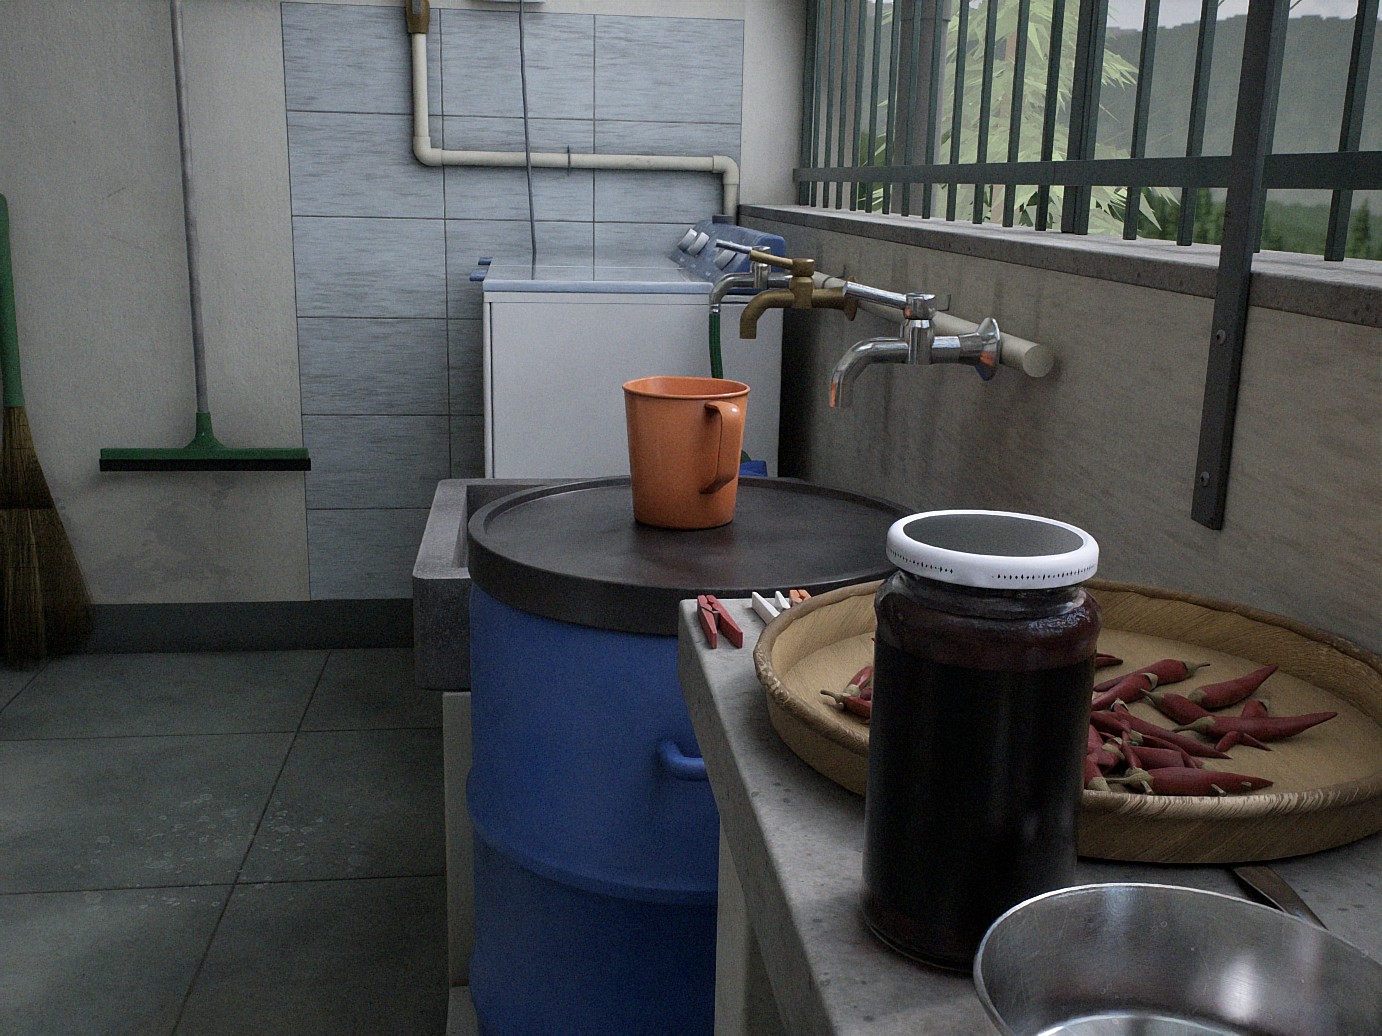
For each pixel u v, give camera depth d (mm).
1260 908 424
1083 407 1086
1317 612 767
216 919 1887
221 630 2919
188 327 2765
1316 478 767
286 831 2141
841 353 1919
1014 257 1234
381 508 2899
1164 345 948
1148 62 1239
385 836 2131
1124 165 1267
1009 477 1253
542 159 2740
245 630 2925
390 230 2767
